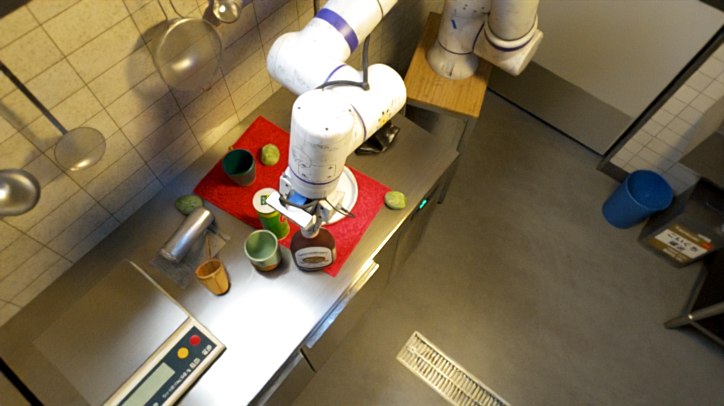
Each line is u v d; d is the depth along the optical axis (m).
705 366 1.976
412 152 1.383
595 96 2.150
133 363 0.987
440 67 1.672
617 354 1.981
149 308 1.041
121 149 1.086
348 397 1.854
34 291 1.129
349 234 1.250
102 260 1.188
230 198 1.282
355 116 0.760
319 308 1.159
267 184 1.307
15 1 0.505
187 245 1.175
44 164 0.942
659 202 2.129
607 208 2.237
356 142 0.775
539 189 2.334
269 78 1.398
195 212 1.200
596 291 2.104
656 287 2.127
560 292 2.094
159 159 1.213
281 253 1.174
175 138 1.215
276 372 1.089
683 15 1.670
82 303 1.039
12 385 1.048
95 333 1.011
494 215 2.255
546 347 1.980
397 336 1.971
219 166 1.326
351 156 1.367
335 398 1.850
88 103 0.941
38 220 1.012
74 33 0.832
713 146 1.563
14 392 1.041
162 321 1.029
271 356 1.102
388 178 1.339
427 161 1.372
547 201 2.305
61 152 0.957
